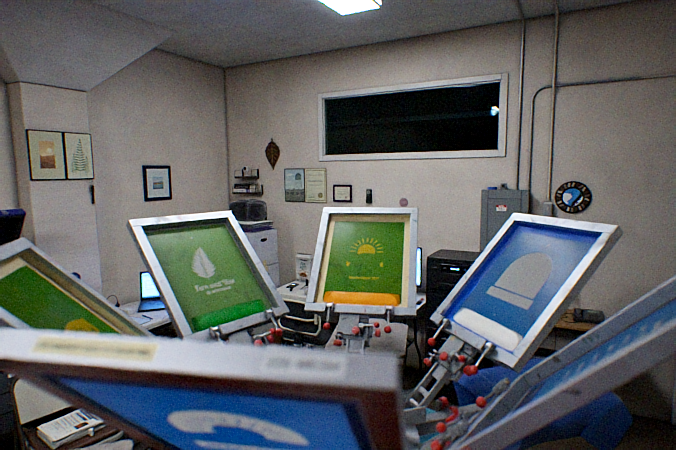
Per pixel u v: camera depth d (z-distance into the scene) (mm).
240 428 651
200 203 4583
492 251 1890
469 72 3562
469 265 3250
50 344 520
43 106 3053
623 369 694
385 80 3914
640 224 3120
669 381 3143
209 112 4630
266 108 4574
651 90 3003
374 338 2319
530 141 3386
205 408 584
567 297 1435
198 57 4339
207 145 4629
